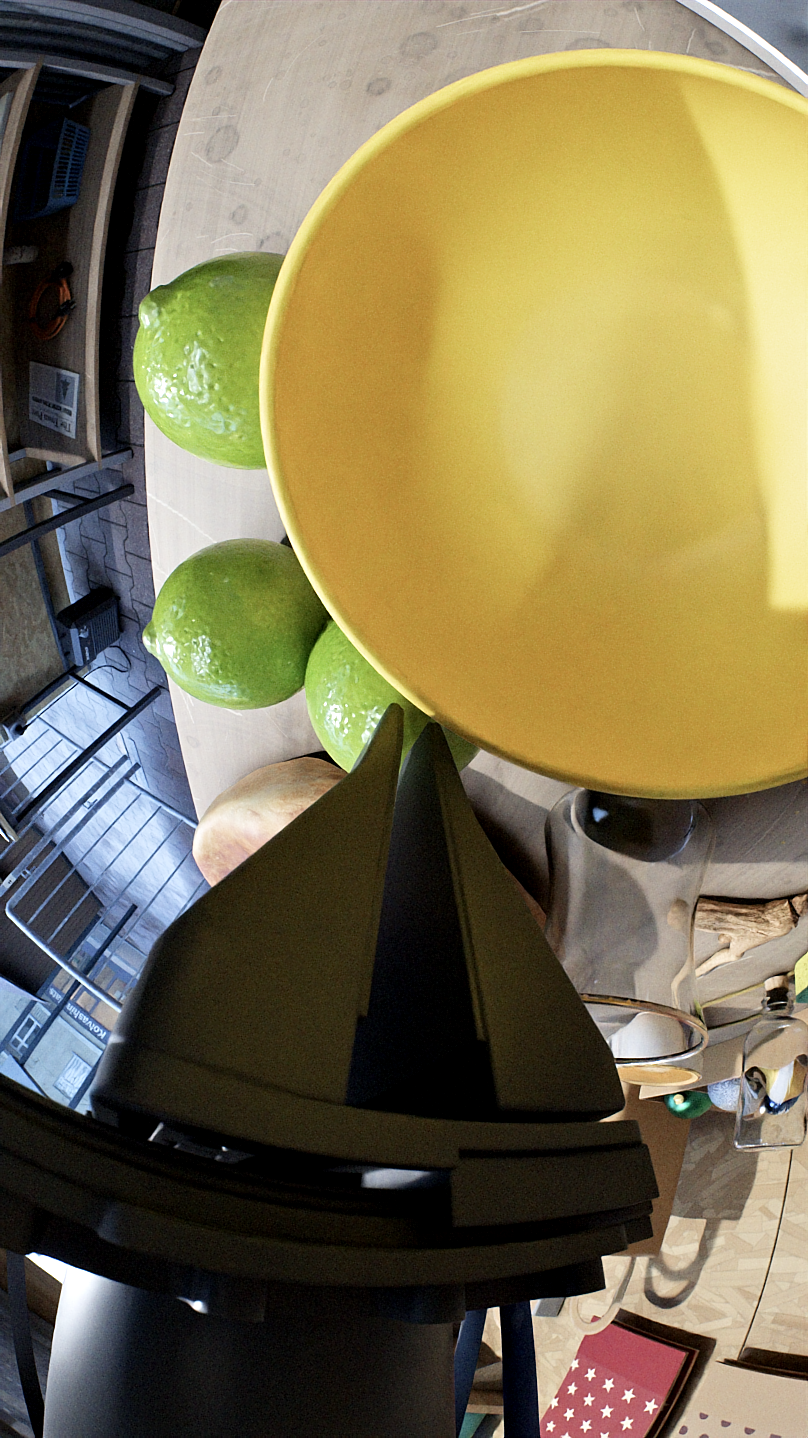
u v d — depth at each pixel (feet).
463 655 0.355
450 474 0.354
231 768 0.835
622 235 0.199
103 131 1.327
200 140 0.218
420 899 0.233
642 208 0.172
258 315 0.217
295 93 0.177
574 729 0.334
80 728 8.136
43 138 1.162
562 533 0.372
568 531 0.369
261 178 0.249
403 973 0.213
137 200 2.126
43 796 4.461
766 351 0.219
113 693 6.703
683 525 0.328
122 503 4.304
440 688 0.316
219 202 0.271
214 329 0.214
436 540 0.365
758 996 0.721
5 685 4.918
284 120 0.201
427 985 0.190
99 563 5.012
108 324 3.010
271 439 0.218
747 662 0.311
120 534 4.590
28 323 2.696
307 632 0.428
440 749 0.310
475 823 0.259
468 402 0.324
